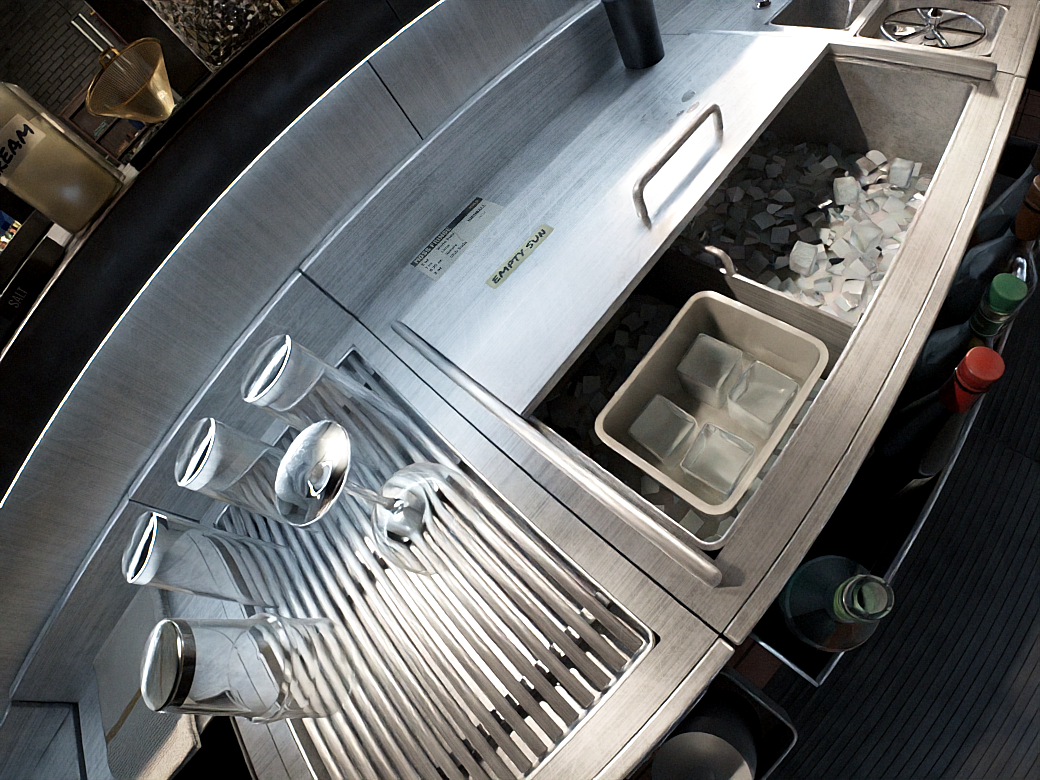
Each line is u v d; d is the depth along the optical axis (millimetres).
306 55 290
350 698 325
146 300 381
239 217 412
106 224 252
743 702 368
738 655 827
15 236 320
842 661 736
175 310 407
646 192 422
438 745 280
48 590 404
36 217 341
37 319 242
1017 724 544
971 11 406
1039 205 285
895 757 614
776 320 417
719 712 333
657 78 519
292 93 299
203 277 413
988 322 322
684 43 542
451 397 423
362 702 315
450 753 280
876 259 447
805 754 683
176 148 263
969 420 409
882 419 262
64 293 250
